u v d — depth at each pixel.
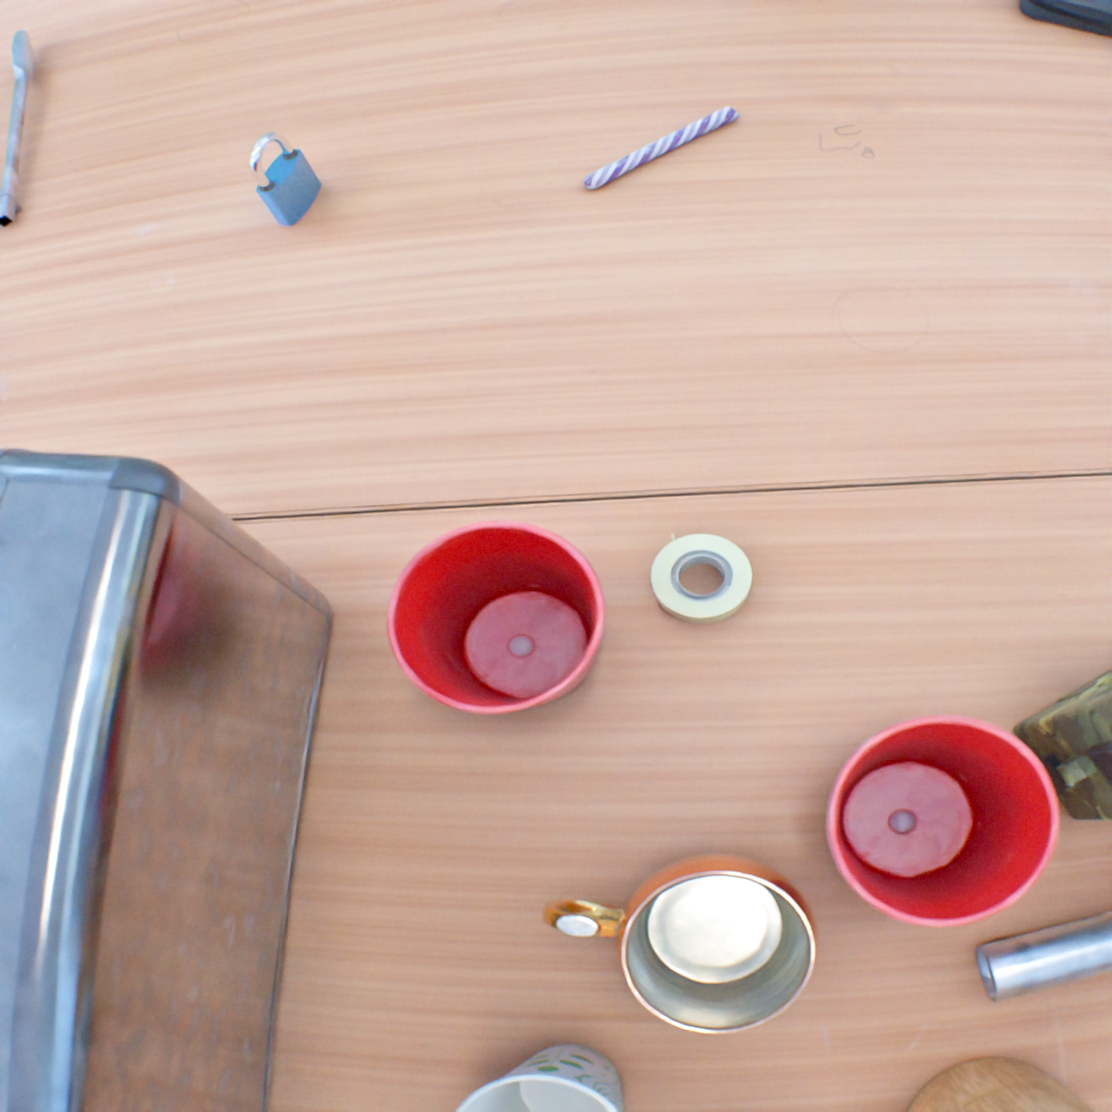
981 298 0.598
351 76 0.742
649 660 0.544
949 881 0.451
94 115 0.774
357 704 0.555
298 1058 0.485
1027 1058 0.438
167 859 0.352
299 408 0.630
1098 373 0.570
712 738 0.524
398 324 0.644
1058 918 0.464
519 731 0.538
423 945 0.502
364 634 0.569
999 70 0.669
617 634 0.551
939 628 0.529
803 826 0.501
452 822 0.524
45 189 0.747
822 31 0.701
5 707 0.303
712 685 0.534
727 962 0.479
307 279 0.668
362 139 0.712
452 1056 0.478
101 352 0.671
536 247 0.653
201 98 0.759
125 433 0.642
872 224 0.628
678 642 0.545
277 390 0.638
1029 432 0.562
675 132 0.662
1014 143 0.641
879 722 0.515
